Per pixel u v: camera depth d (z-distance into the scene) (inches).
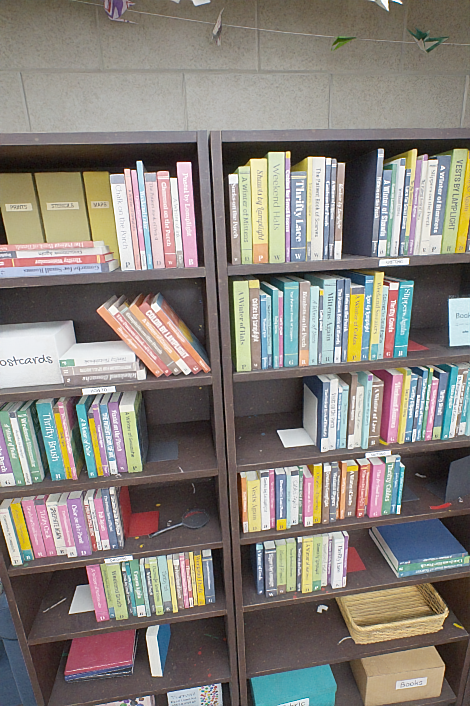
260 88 41.36
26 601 45.01
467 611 54.57
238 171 33.66
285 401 52.57
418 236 37.45
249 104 41.67
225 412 39.08
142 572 44.47
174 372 38.08
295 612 58.84
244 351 38.14
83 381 36.92
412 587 61.81
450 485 47.84
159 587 45.47
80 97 39.45
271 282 42.32
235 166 43.02
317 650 53.42
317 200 35.33
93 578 44.23
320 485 44.53
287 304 37.46
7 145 29.98
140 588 45.32
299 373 38.96
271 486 43.91
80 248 33.09
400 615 57.42
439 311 51.64
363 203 38.21
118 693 49.37
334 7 40.07
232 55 40.12
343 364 39.50
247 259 35.79
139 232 33.81
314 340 38.88
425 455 58.45
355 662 60.75
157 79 39.87
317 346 39.38
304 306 37.59
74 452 39.86
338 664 63.69
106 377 37.10
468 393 43.89
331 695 57.40
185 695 56.75
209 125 41.75
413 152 34.99
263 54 40.47
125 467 40.89
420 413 43.50
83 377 36.80
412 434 44.16
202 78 40.38
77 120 40.01
